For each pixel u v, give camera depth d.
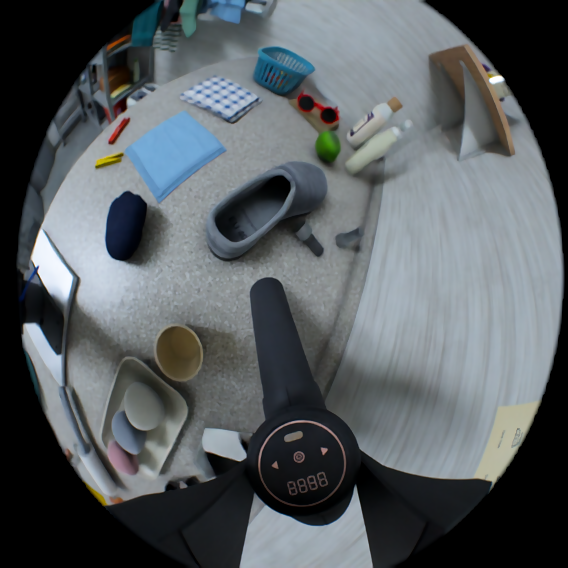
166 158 0.203
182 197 0.219
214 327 0.224
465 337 0.118
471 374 0.090
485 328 0.095
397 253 0.298
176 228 0.212
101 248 0.141
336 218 0.377
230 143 0.270
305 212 0.310
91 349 0.111
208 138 0.244
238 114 0.278
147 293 0.181
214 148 0.249
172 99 0.205
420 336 0.181
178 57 0.342
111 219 0.122
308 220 0.334
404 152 0.447
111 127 0.128
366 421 0.175
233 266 0.250
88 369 0.098
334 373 0.269
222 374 0.218
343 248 0.374
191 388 0.192
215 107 0.245
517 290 0.059
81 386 0.077
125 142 0.156
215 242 0.201
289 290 0.292
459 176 0.198
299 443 0.055
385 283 0.291
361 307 0.316
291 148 0.343
